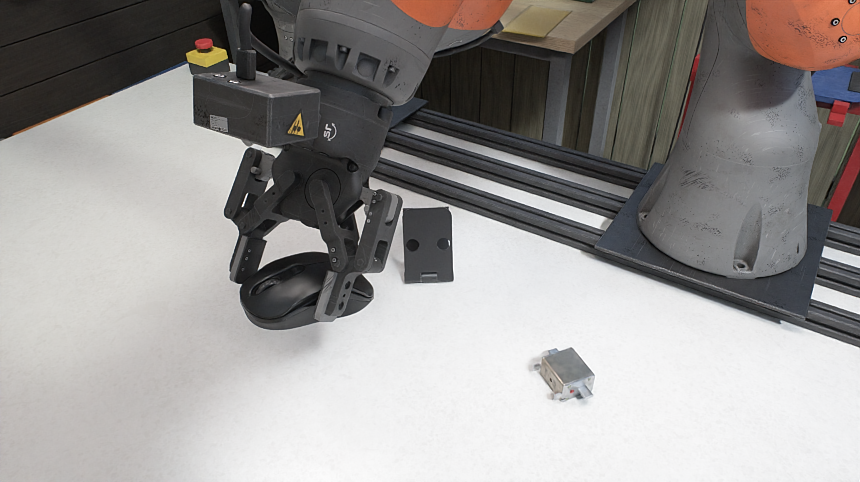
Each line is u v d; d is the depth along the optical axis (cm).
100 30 214.2
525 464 69.0
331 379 78.8
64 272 95.9
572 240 98.5
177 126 133.5
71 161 122.5
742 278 87.2
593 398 75.9
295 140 39.3
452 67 259.6
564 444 70.9
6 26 189.4
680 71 211.4
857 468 68.1
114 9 216.1
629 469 68.3
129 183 115.8
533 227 101.4
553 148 118.5
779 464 68.6
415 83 46.7
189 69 158.0
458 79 261.2
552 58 172.1
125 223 105.8
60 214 108.2
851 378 77.8
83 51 211.6
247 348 83.1
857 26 64.8
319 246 100.2
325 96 44.2
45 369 80.7
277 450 70.8
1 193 113.7
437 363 80.6
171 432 72.9
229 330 85.7
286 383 78.3
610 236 95.3
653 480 67.3
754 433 71.7
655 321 86.0
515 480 67.5
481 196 106.3
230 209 49.7
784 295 84.5
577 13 179.8
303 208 47.1
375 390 77.3
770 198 82.7
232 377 79.2
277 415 74.6
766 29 69.9
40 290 92.7
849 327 81.0
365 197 45.7
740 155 80.7
